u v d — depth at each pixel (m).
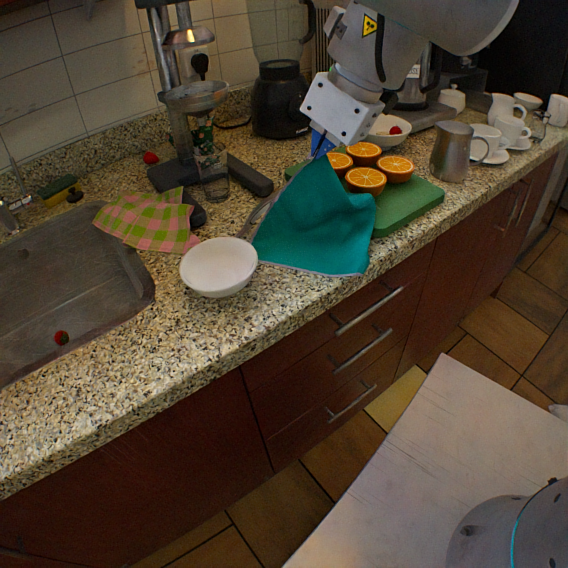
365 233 0.551
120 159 0.877
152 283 0.527
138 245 0.592
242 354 0.454
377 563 0.304
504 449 0.377
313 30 0.798
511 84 1.130
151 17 0.533
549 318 1.501
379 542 0.320
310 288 0.506
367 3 0.239
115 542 0.650
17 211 0.648
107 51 0.713
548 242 1.903
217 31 0.843
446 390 0.446
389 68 0.342
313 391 0.786
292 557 0.315
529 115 1.037
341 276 0.513
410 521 0.332
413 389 1.321
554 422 0.390
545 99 1.050
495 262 1.227
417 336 1.060
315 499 1.052
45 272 0.722
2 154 0.684
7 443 0.340
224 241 0.524
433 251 0.778
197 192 0.717
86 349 0.443
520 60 1.052
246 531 0.983
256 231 0.576
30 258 0.684
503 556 0.218
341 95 0.395
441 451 0.387
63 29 0.622
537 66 1.012
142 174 0.801
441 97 0.976
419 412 0.428
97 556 0.641
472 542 0.280
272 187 0.672
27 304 0.726
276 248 0.571
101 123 0.804
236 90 0.969
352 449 1.170
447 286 0.982
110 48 0.713
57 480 0.427
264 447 0.809
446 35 0.243
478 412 0.418
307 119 0.864
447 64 1.022
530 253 1.841
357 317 0.617
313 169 0.504
